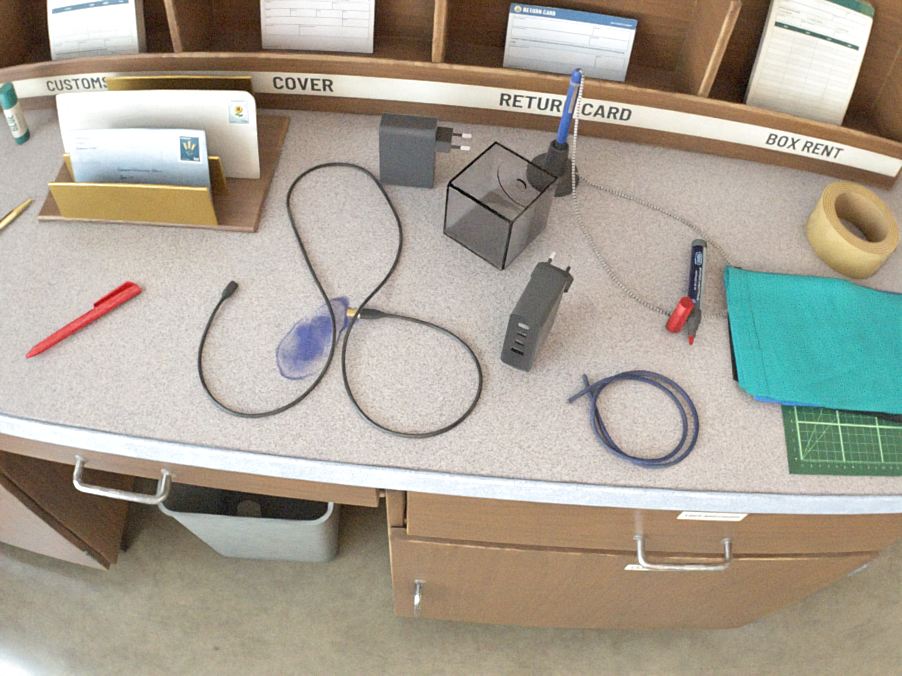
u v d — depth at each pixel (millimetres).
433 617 1353
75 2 776
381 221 776
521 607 1219
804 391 687
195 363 676
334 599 1487
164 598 1450
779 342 715
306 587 1495
